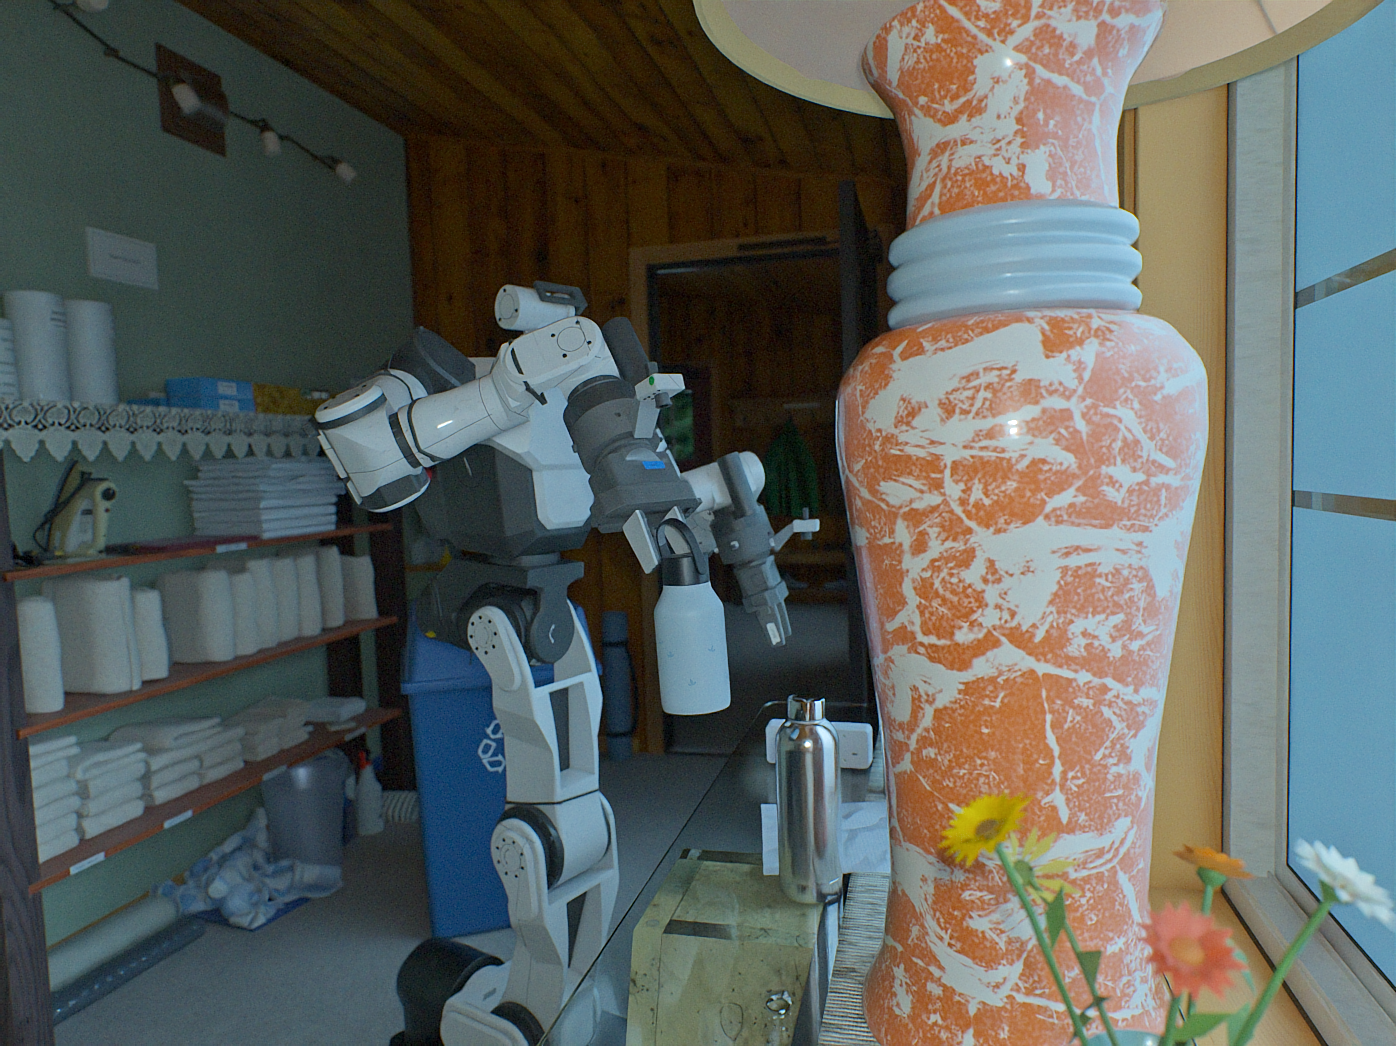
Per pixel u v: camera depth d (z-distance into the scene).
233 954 2.425
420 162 4.040
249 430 2.667
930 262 0.675
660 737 3.960
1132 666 0.647
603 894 1.551
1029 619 0.632
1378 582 0.797
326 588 3.146
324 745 2.975
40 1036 2.016
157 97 2.750
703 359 8.105
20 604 2.104
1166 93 0.868
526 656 1.486
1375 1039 0.755
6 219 2.294
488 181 3.970
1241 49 0.798
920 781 0.704
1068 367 0.602
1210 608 1.054
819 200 3.638
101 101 2.562
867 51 0.709
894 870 0.758
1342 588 0.868
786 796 0.985
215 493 2.769
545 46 2.762
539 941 1.472
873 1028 0.749
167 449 2.363
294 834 2.829
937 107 0.676
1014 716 0.649
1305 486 0.950
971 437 0.620
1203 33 0.812
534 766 1.478
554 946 1.459
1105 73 0.651
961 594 0.647
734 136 3.335
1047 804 0.655
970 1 0.627
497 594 1.520
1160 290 1.041
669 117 3.240
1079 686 0.639
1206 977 0.366
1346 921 0.870
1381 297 0.784
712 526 1.414
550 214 3.914
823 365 7.856
